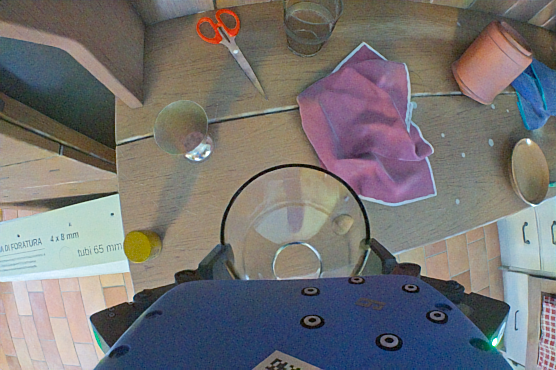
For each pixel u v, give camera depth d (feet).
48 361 3.423
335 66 1.195
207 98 1.148
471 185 1.153
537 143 1.215
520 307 3.294
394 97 1.170
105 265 1.925
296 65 1.186
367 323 0.179
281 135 1.140
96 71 0.778
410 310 0.194
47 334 3.502
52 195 1.860
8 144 0.652
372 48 1.213
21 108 0.648
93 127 2.241
